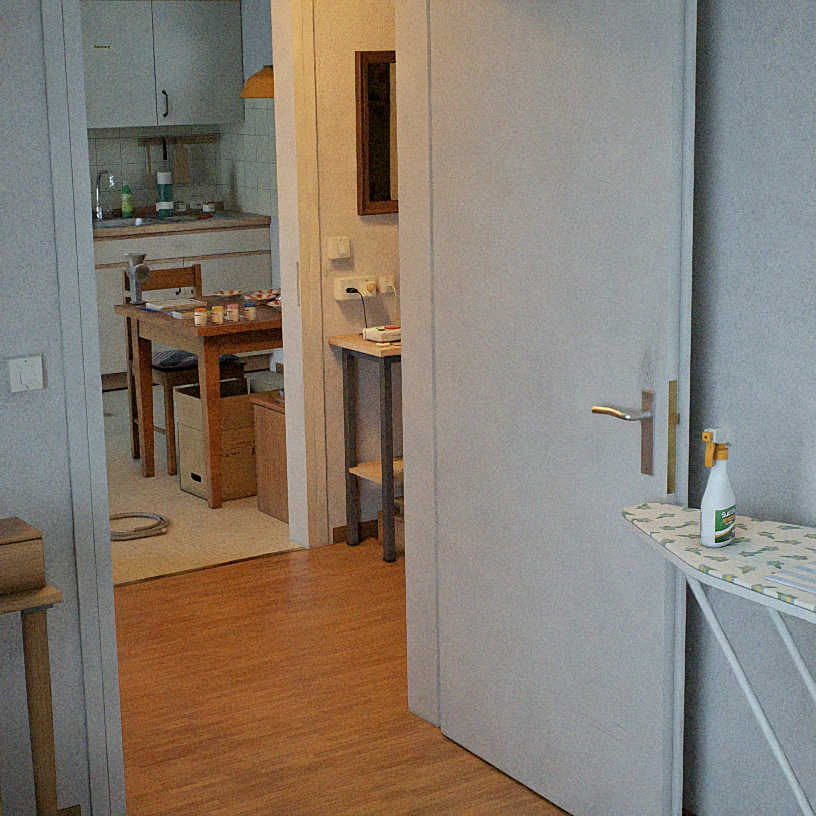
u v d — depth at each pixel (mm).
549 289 3645
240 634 5095
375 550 5943
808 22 3125
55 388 3610
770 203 3268
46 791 3222
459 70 3844
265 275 9269
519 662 3937
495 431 3903
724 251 3394
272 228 9214
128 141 9295
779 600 2746
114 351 8829
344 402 5904
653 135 3277
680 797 3527
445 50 3884
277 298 6821
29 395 3579
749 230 3326
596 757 3712
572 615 3724
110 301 8768
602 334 3500
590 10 3399
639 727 3560
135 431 7364
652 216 3311
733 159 3338
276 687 4658
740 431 3423
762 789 3508
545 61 3554
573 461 3647
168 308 6742
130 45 8858
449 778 4049
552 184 3587
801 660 3072
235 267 9154
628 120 3338
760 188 3286
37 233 3529
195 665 4840
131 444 7386
